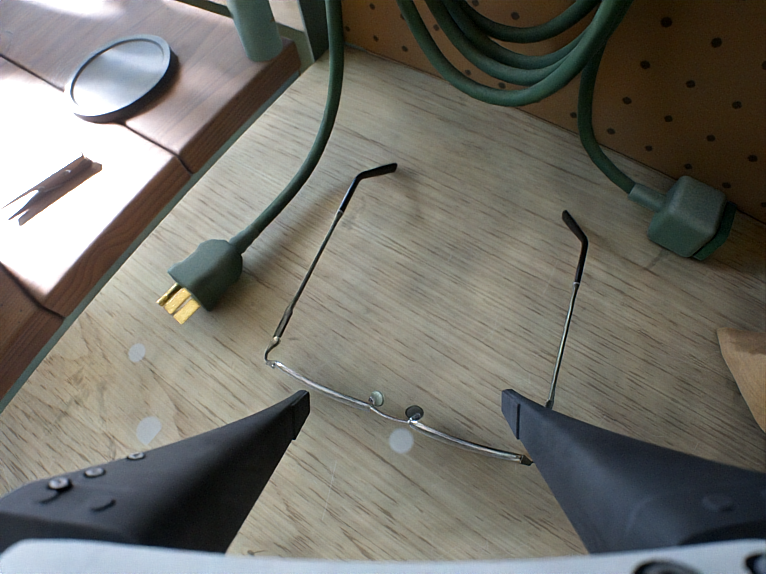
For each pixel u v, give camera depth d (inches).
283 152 11.42
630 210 9.98
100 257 12.09
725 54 7.22
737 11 6.52
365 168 11.00
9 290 11.28
